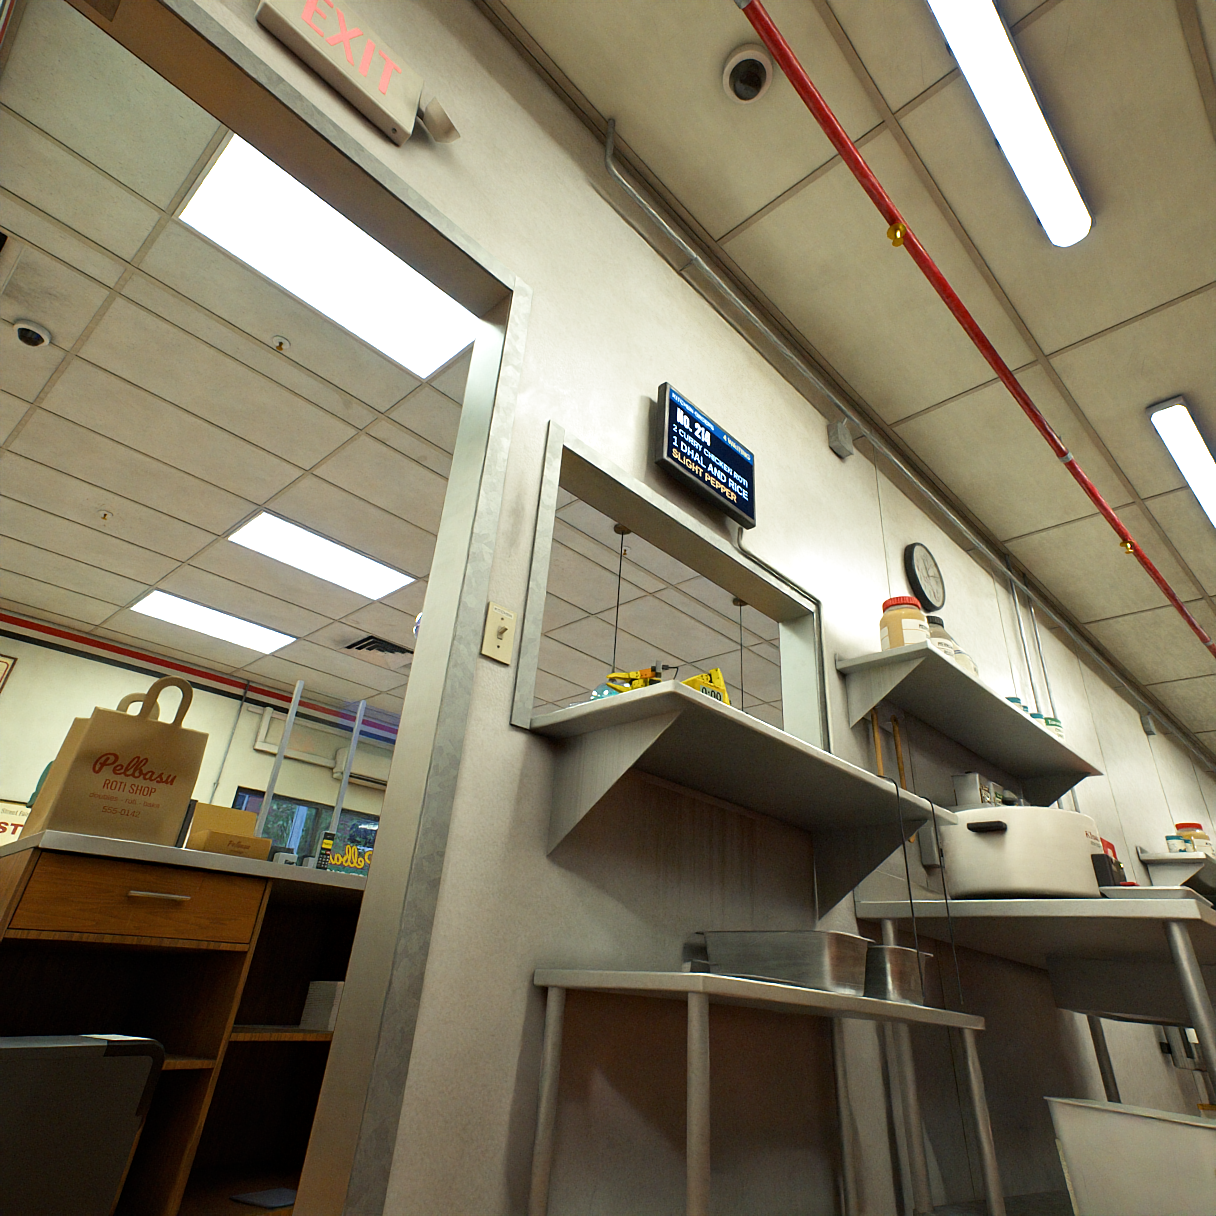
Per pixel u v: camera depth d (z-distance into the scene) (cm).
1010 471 367.9
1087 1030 313.7
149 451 476.4
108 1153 170.0
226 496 513.8
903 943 233.6
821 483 288.8
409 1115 116.6
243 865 234.6
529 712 153.5
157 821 234.9
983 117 230.8
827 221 260.3
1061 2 207.3
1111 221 257.2
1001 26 207.4
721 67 222.1
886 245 267.0
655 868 167.5
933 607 325.7
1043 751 310.8
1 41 277.5
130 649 749.4
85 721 242.3
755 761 162.4
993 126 226.4
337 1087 118.0
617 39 217.7
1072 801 391.3
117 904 214.8
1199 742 662.7
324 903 304.1
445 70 195.0
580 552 548.2
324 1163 113.6
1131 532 405.9
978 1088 166.9
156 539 569.5
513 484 169.9
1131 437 344.0
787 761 160.9
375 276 348.9
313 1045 299.7
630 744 143.0
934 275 261.5
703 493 217.3
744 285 283.8
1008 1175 236.4
